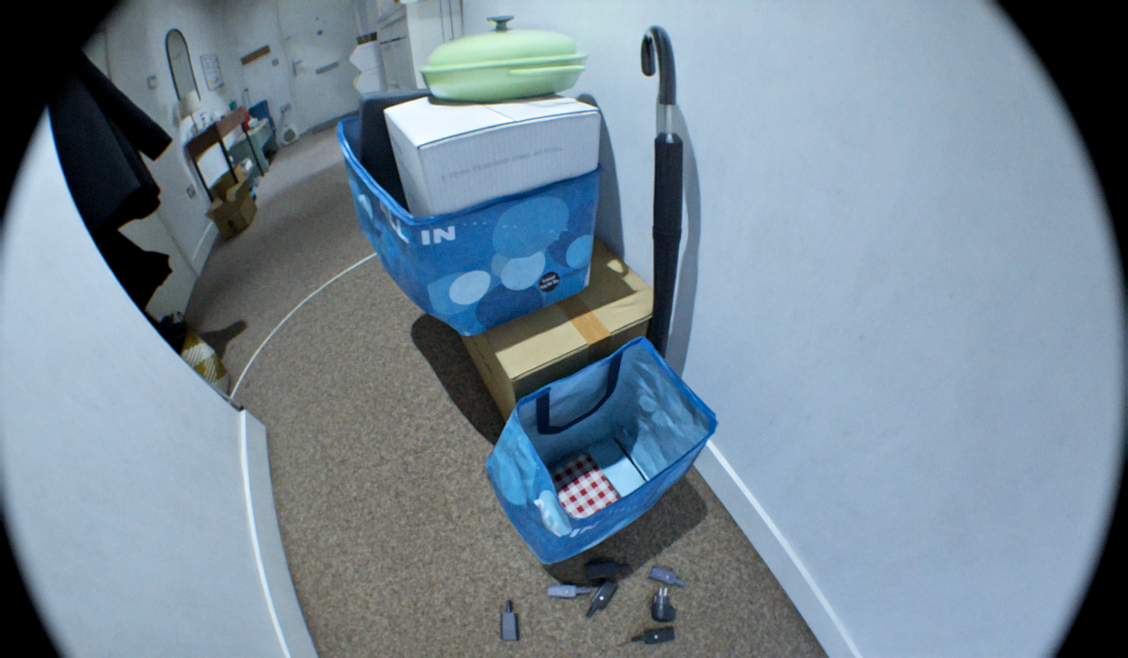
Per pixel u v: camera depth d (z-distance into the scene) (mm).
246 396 964
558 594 674
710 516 784
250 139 1977
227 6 1085
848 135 251
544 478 498
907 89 150
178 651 192
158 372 455
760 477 658
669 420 668
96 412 228
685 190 534
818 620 553
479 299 571
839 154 276
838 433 441
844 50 184
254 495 687
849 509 449
